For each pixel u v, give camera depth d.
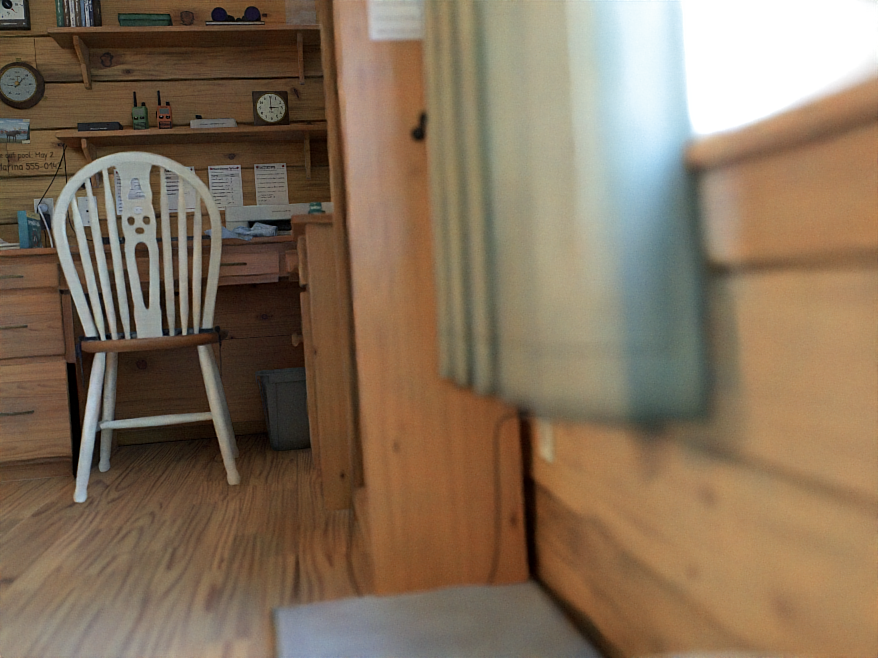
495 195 0.921
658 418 0.742
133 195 3.285
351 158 1.401
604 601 1.159
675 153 0.735
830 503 0.641
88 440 2.397
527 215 0.800
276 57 3.364
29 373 2.669
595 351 0.751
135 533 1.994
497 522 1.381
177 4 3.297
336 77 1.939
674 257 0.737
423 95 1.418
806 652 0.686
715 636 0.842
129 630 1.391
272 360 3.355
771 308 0.702
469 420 1.445
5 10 3.151
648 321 0.739
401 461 1.427
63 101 3.236
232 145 3.343
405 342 1.423
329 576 1.598
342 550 1.757
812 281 0.644
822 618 0.661
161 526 2.043
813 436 0.656
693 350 0.740
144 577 1.662
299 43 3.229
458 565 1.447
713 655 0.849
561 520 1.333
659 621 0.977
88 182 2.345
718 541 0.822
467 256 1.122
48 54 3.223
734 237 0.722
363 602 1.258
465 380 1.126
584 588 1.242
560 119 0.764
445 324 1.251
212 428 3.356
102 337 2.462
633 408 0.742
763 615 0.748
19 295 2.661
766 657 0.764
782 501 0.706
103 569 1.731
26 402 2.670
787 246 0.646
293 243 2.816
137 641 1.343
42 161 3.228
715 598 0.836
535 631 1.087
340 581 1.566
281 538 1.874
